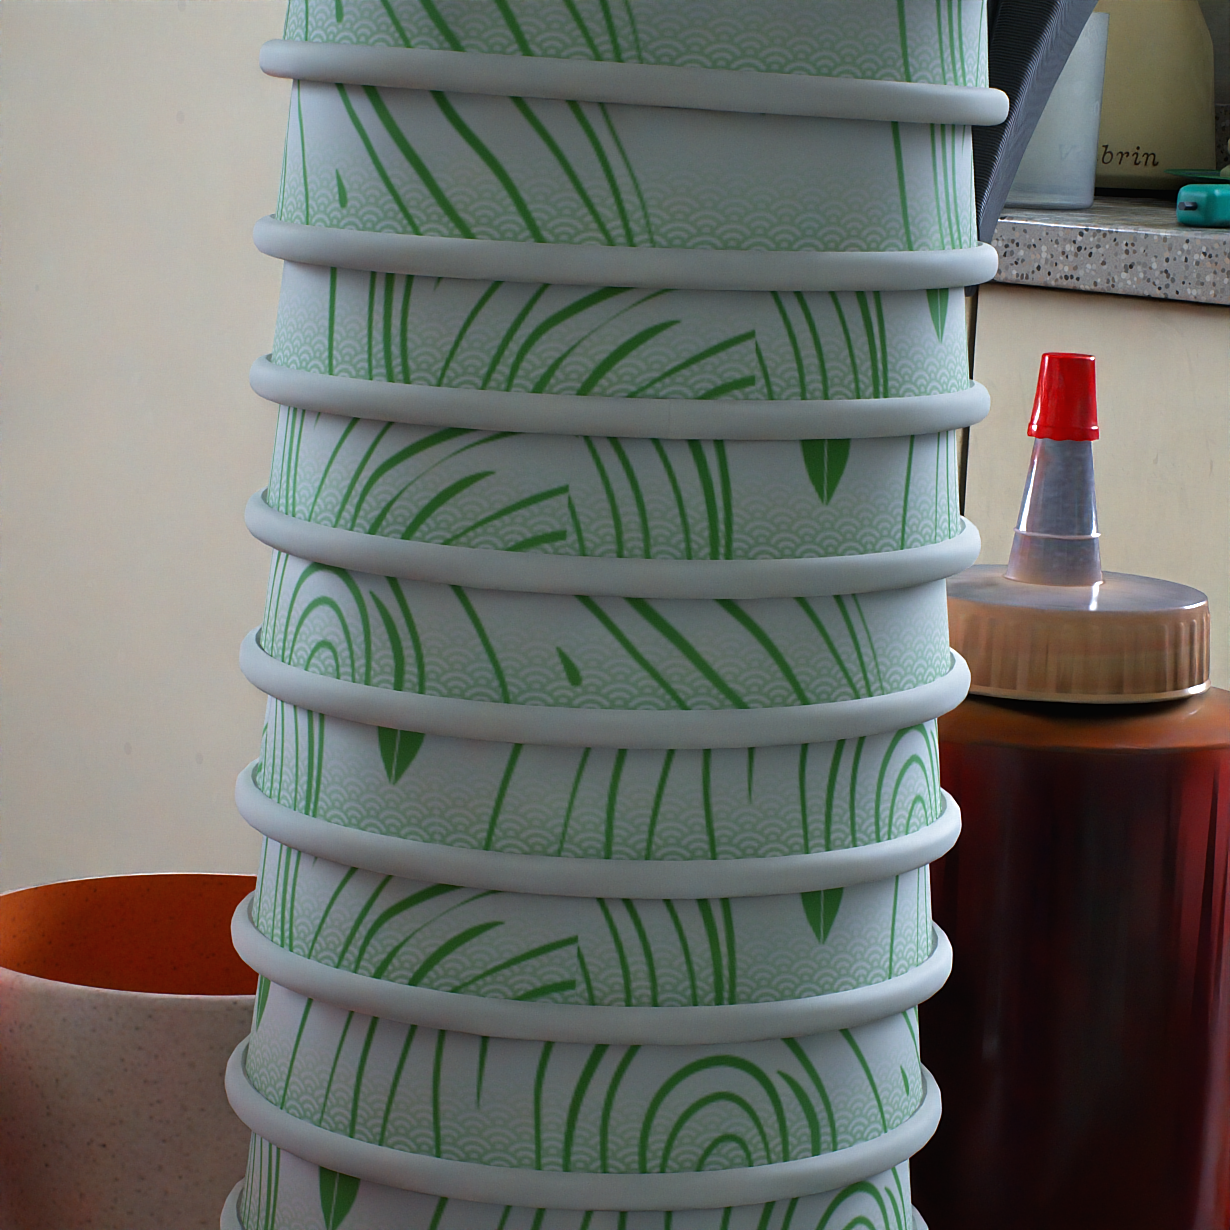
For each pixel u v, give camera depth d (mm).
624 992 367
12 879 2536
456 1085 371
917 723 378
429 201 359
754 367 359
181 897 585
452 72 353
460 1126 371
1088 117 2243
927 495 378
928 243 370
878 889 381
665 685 362
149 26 2350
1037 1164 437
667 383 357
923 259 366
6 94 2464
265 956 383
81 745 2467
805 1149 378
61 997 512
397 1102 374
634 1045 369
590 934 366
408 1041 373
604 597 361
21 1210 520
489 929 367
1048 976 433
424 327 361
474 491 361
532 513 359
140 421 2392
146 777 2420
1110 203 2147
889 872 377
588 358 356
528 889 363
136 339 2388
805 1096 377
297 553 373
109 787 2449
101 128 2394
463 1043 370
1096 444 1889
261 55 380
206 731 2371
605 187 354
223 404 2331
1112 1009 435
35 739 2504
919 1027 439
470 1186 369
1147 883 433
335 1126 379
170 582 2384
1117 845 431
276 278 2283
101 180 2399
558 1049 369
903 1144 387
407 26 358
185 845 2397
